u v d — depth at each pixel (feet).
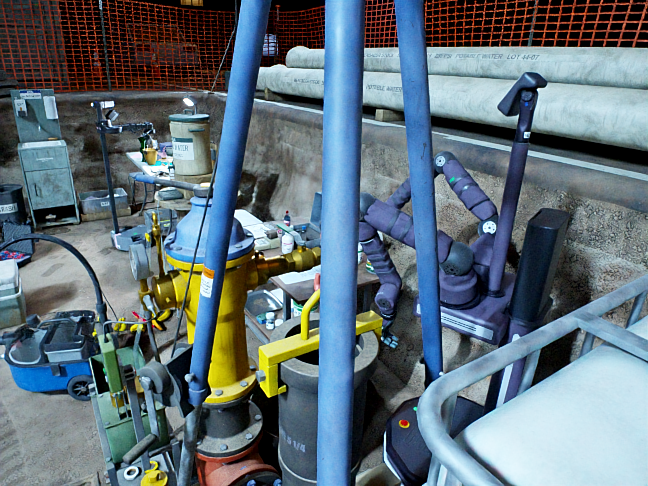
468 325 4.766
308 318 2.709
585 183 6.470
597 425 1.503
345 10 1.624
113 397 4.475
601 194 6.293
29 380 7.488
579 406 1.592
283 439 3.008
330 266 1.780
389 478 4.617
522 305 4.701
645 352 1.809
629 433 1.469
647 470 1.324
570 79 8.834
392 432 6.343
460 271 4.606
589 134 7.303
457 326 4.854
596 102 7.054
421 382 8.330
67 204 15.755
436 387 1.572
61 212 16.926
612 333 1.930
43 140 15.810
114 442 4.595
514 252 7.534
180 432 7.260
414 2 2.290
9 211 15.045
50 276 12.283
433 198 2.884
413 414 6.690
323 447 1.912
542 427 1.493
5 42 18.243
